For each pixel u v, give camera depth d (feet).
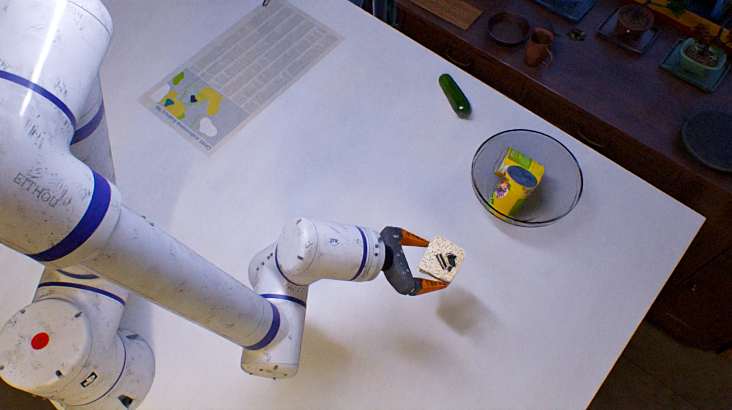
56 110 1.795
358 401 3.859
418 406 3.842
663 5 5.096
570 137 4.905
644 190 4.646
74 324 3.177
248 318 2.809
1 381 6.636
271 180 4.710
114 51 5.413
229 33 5.517
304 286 3.301
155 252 2.226
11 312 4.174
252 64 5.324
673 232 4.461
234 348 4.038
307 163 4.789
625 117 5.034
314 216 4.546
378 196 4.632
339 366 3.973
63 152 1.832
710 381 6.595
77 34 1.906
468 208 4.574
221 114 5.042
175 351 4.030
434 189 4.661
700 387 6.563
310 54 5.380
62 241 1.861
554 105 5.357
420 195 4.634
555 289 4.239
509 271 4.310
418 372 3.951
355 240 3.155
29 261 4.370
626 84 5.216
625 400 6.498
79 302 3.282
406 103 5.093
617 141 5.145
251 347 2.999
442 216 4.540
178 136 4.931
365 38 5.478
